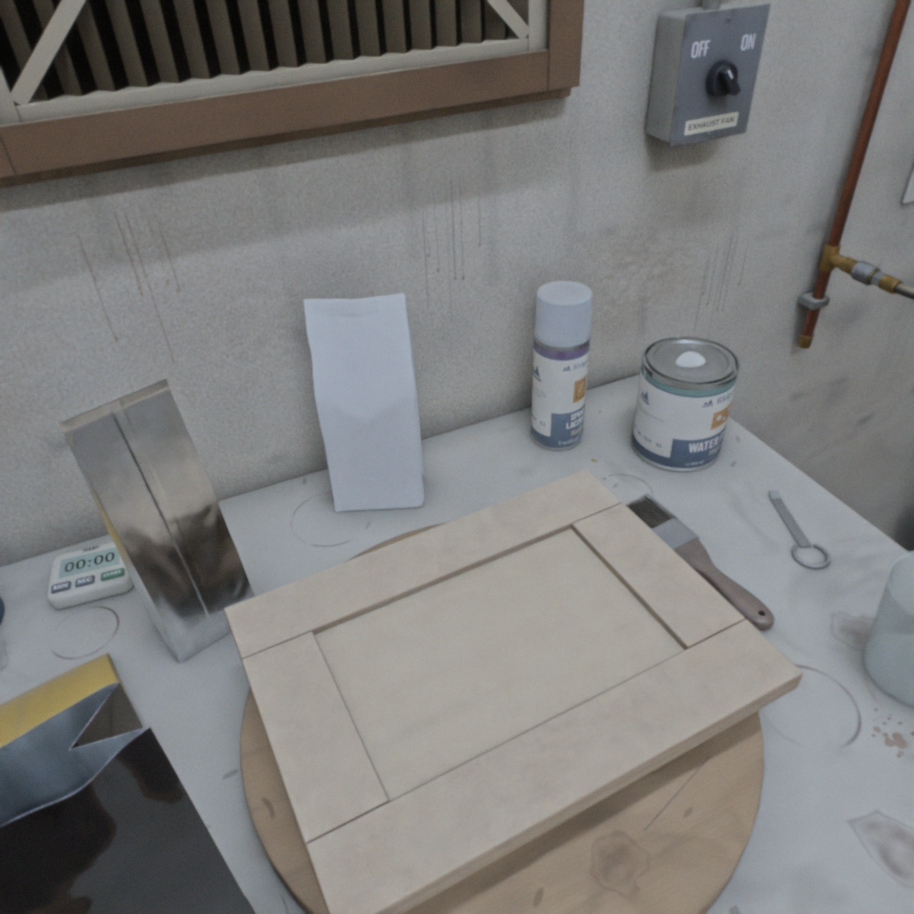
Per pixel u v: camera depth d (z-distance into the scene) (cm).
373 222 76.4
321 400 75.7
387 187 75.0
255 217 71.2
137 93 58.4
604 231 89.2
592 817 52.9
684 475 87.6
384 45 65.2
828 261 104.5
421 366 89.1
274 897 53.2
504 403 98.1
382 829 46.0
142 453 59.6
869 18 87.8
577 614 59.4
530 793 47.4
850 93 92.9
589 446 92.7
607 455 91.1
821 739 60.9
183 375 77.2
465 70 66.9
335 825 46.3
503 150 77.9
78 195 64.0
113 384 74.6
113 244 67.3
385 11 63.9
